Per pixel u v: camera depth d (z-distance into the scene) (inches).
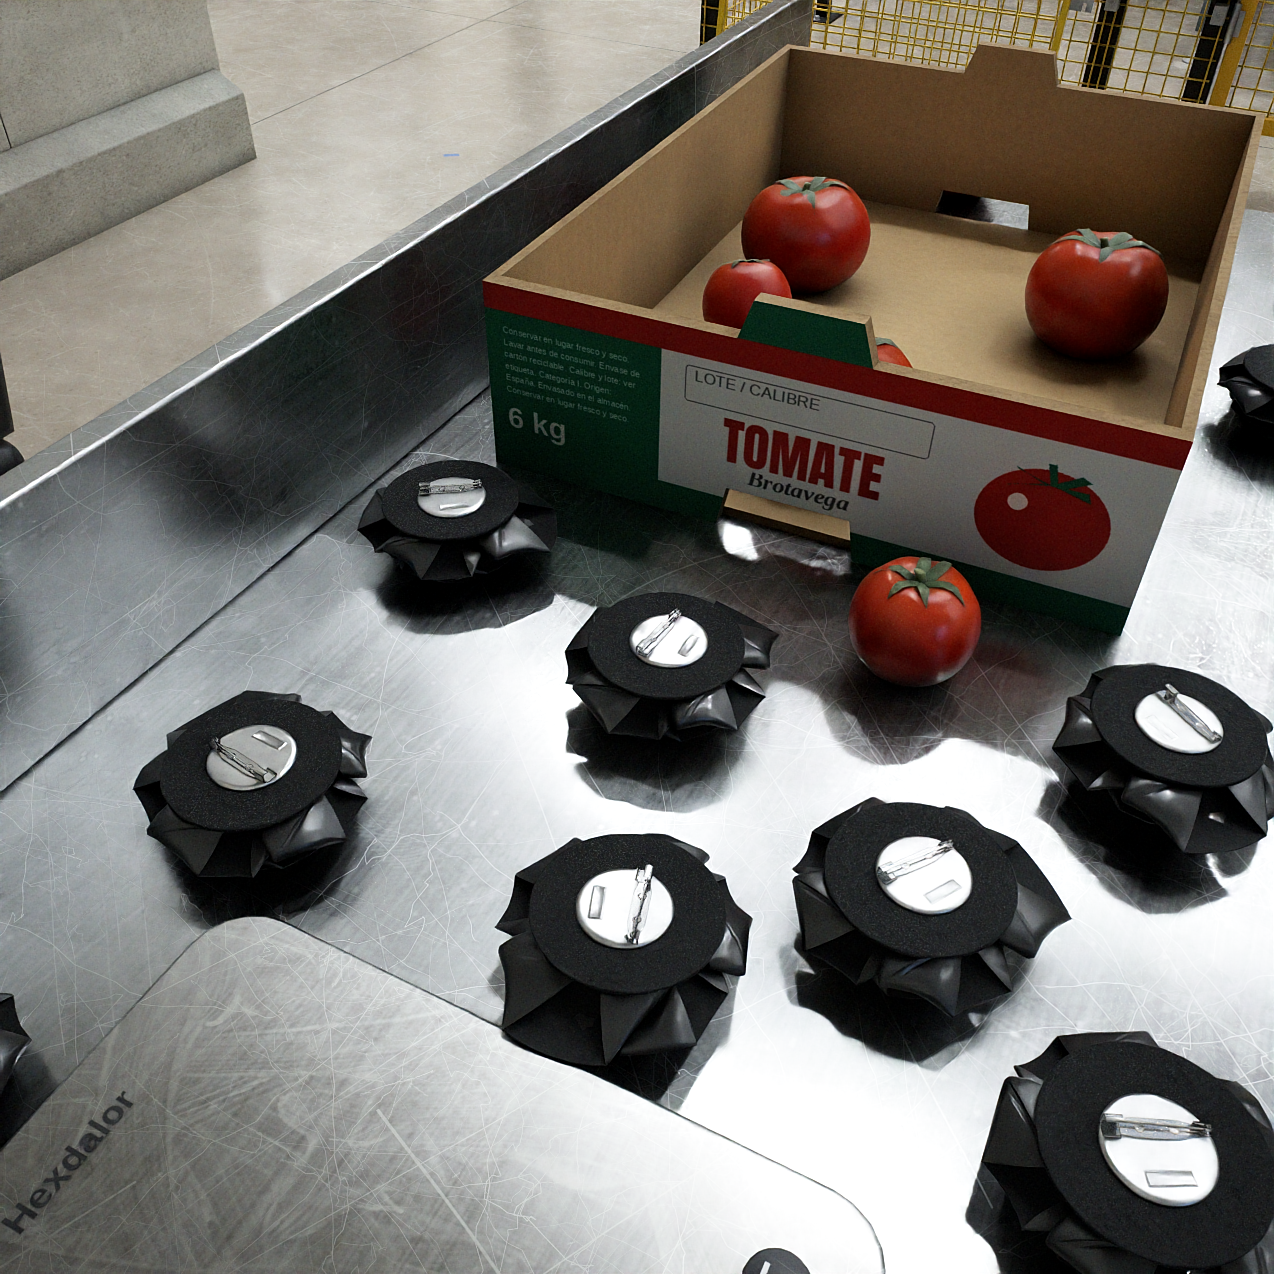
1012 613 20.15
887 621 17.67
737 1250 11.77
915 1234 12.59
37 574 16.28
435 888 15.81
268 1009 13.67
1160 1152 12.01
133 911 15.48
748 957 15.08
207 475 18.64
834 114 31.84
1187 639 19.71
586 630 18.21
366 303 20.86
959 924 14.08
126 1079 13.02
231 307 104.74
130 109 117.68
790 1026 14.37
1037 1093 12.66
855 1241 11.85
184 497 18.34
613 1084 13.05
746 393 19.98
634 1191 12.18
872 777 17.36
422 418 23.57
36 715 17.05
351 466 21.95
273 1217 11.95
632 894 14.24
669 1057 14.05
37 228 109.66
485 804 16.90
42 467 16.05
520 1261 11.67
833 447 19.89
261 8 175.38
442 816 16.72
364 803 16.88
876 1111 13.59
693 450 21.16
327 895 15.71
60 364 96.94
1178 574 21.00
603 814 16.79
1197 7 182.17
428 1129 12.64
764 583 20.67
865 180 32.56
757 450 20.58
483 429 24.25
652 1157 12.45
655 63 158.13
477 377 24.94
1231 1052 14.19
